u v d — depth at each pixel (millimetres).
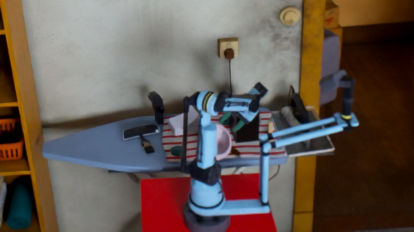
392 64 4462
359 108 4026
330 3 4430
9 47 2334
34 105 2696
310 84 2728
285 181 2976
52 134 2886
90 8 2615
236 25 2635
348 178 3450
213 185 1997
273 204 3036
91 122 2854
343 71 1894
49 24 2649
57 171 2975
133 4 2603
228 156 2412
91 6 2611
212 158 1970
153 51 2694
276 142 1900
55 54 2709
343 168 3528
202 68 2725
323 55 3452
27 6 2616
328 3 4436
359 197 3310
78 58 2715
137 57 2708
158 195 2234
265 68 2719
